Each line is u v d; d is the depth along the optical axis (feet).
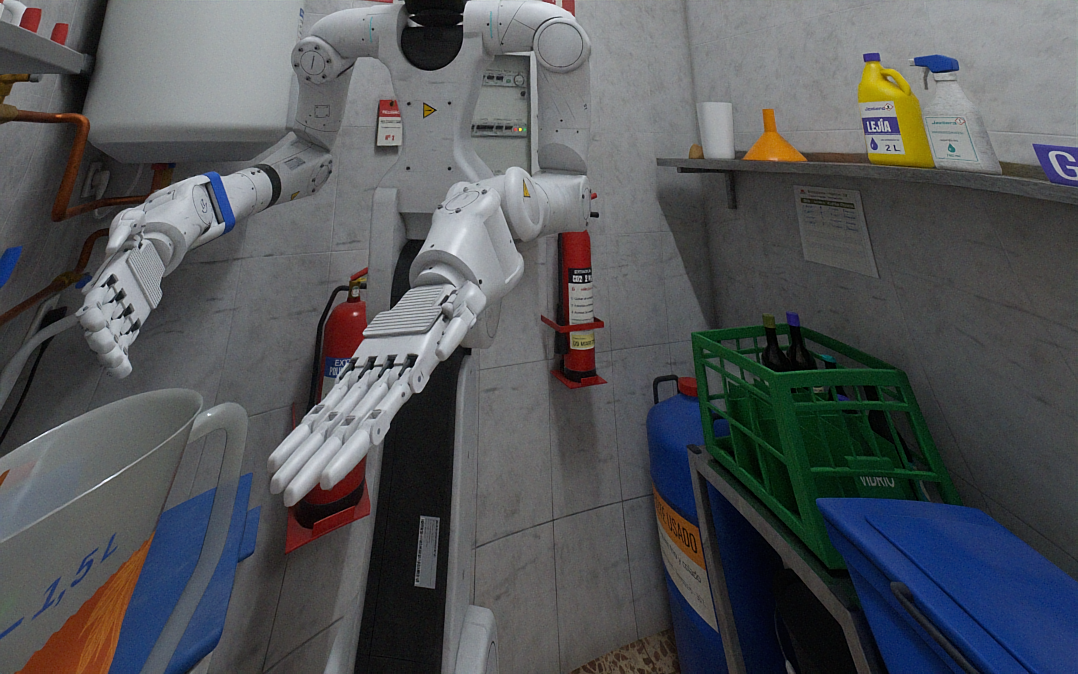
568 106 3.081
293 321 5.477
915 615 3.822
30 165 3.882
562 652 5.835
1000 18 4.824
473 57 3.138
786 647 5.457
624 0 7.917
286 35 4.715
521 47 3.178
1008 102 4.745
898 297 5.340
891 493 4.774
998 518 5.027
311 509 4.844
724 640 5.137
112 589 0.973
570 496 6.085
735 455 5.027
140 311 2.123
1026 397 4.777
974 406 4.998
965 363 5.000
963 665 3.700
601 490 6.216
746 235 6.879
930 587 3.981
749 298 6.764
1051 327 4.631
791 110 6.459
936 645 3.906
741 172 7.038
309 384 5.416
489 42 3.163
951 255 5.014
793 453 4.557
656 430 5.956
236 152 4.382
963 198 4.946
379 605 2.688
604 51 7.579
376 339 1.544
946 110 4.418
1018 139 4.694
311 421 1.362
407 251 3.113
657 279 7.050
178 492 5.008
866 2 5.778
